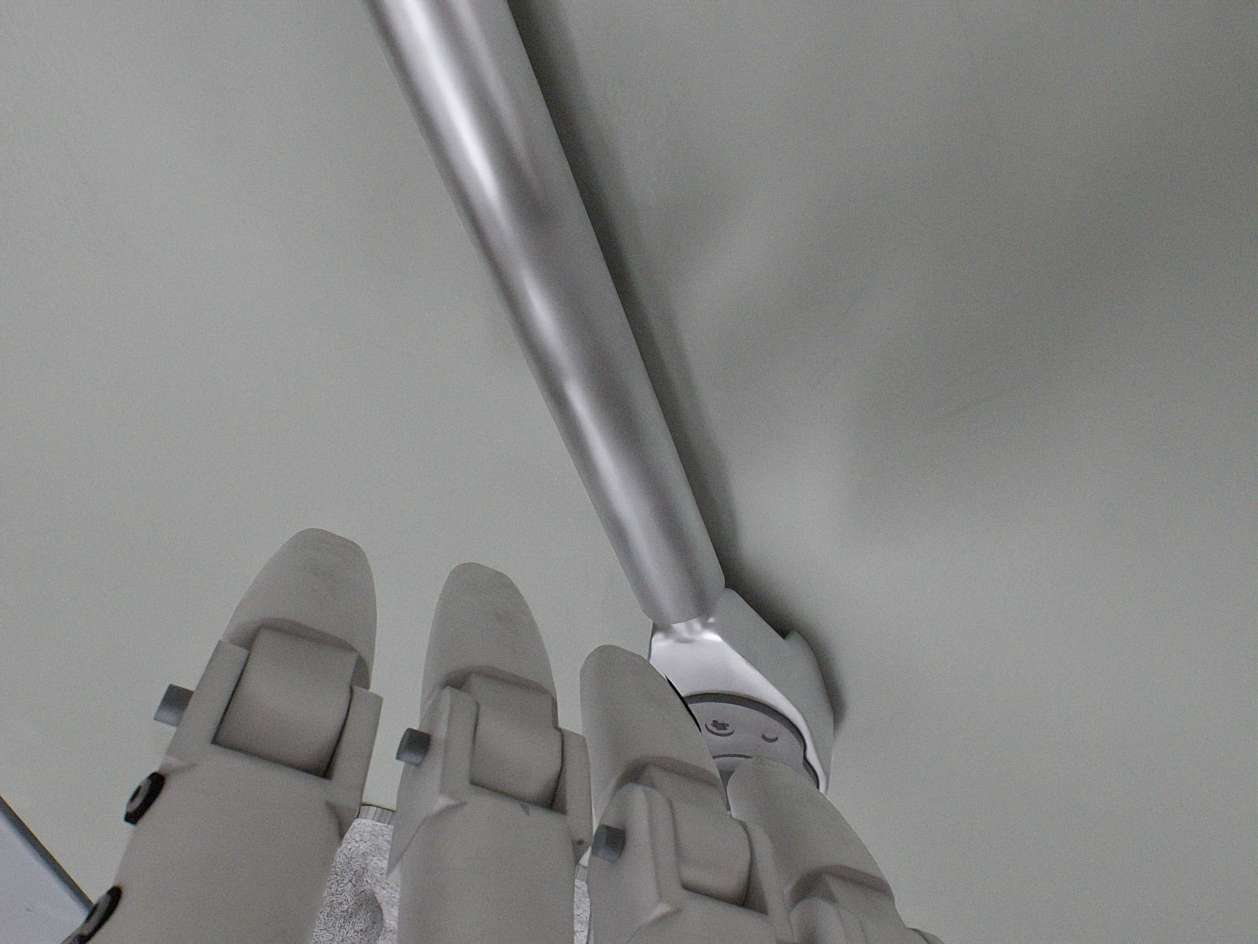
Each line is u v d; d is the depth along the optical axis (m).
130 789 0.292
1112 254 0.116
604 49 0.114
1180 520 0.139
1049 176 0.111
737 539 0.162
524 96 0.105
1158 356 0.123
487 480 0.167
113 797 0.299
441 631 0.101
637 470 0.133
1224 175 0.107
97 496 0.196
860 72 0.109
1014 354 0.127
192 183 0.140
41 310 0.164
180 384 0.168
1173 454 0.132
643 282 0.133
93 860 0.342
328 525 0.185
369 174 0.132
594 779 0.098
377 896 0.291
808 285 0.128
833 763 0.199
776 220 0.123
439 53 0.100
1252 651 0.152
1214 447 0.130
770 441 0.147
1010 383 0.130
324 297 0.148
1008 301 0.123
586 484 0.138
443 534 0.179
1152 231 0.113
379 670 0.215
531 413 0.154
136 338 0.163
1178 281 0.116
